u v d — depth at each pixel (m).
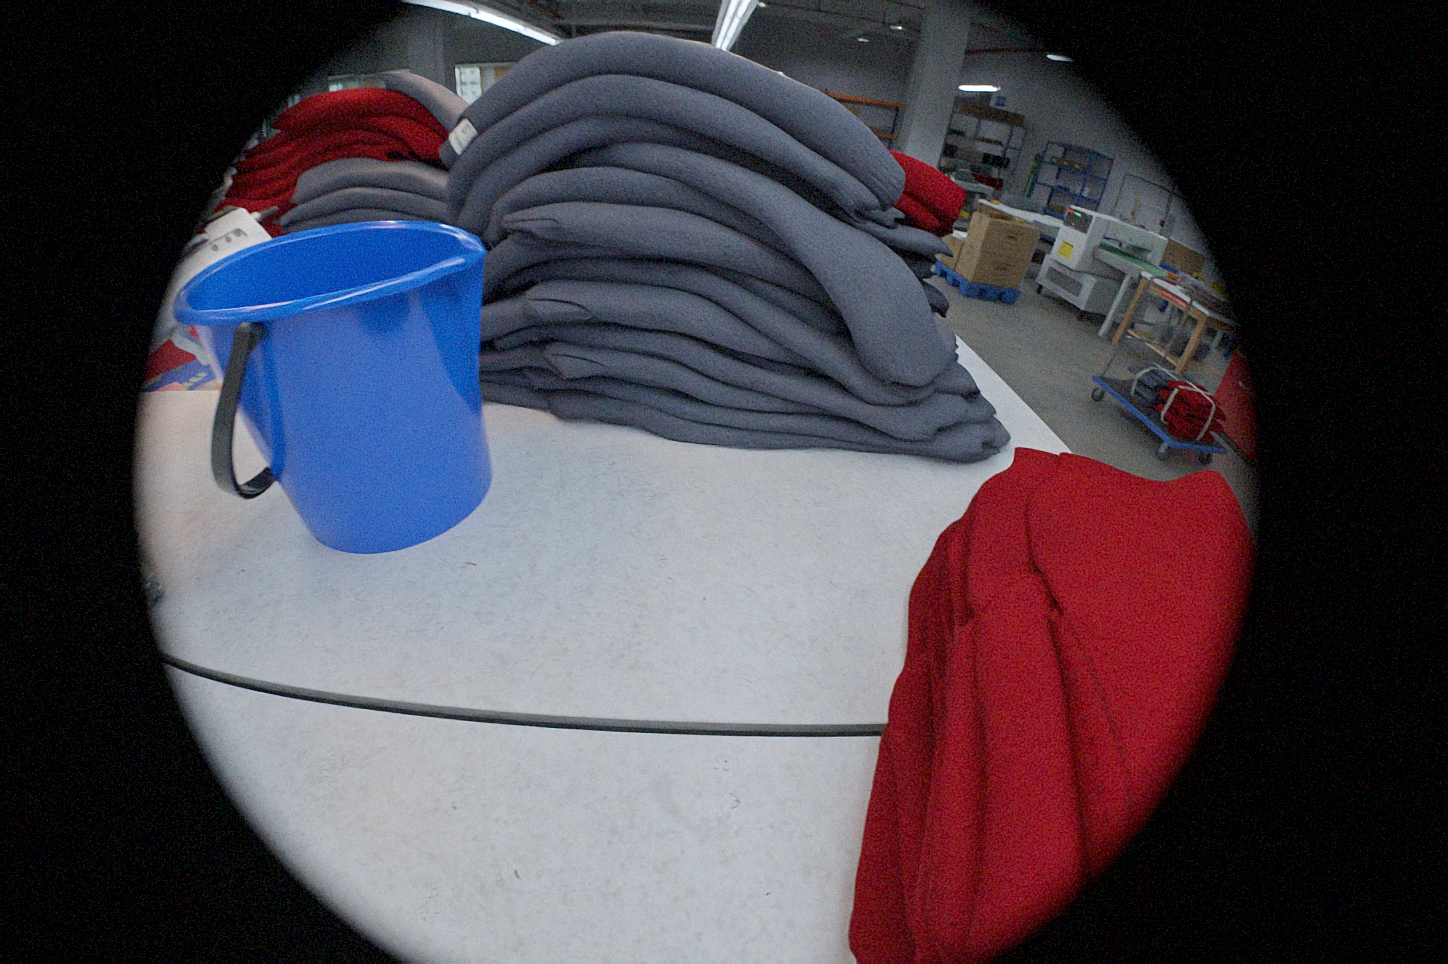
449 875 0.275
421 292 0.367
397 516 0.455
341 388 0.357
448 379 0.431
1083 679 0.208
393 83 0.815
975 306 4.394
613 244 0.542
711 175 0.518
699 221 0.546
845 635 0.446
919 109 8.707
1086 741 0.189
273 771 0.303
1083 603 0.252
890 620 0.463
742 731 0.427
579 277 0.612
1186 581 0.306
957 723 0.236
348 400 0.365
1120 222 4.048
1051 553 0.356
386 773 0.319
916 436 0.628
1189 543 0.368
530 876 0.282
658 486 0.592
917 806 0.276
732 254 0.547
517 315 0.620
